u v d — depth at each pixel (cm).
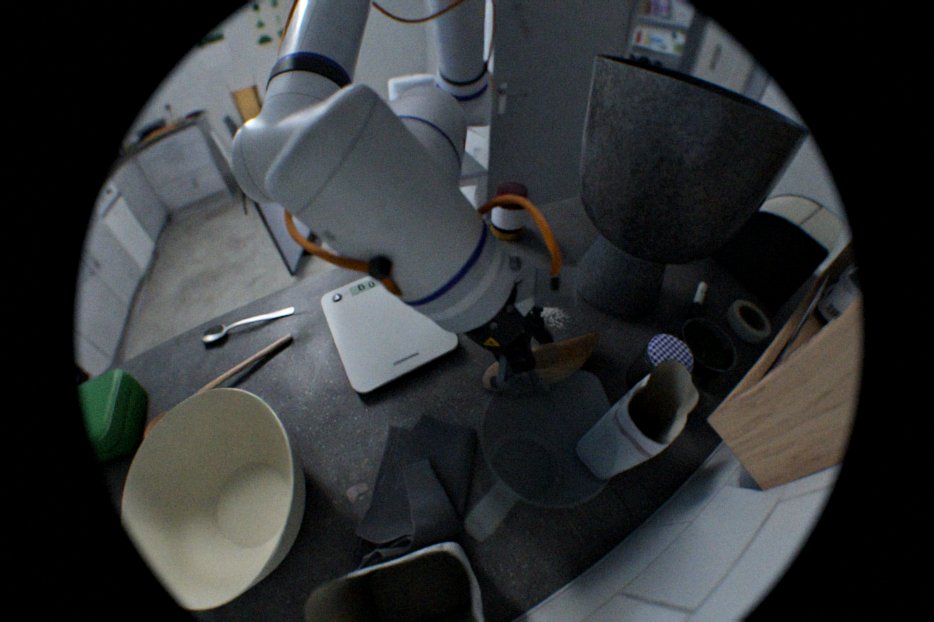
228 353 44.2
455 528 28.6
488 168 151.8
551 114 142.1
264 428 32.9
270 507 30.3
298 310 50.0
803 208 49.4
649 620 12.9
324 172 14.4
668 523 25.6
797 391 13.1
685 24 214.1
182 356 43.4
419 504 29.3
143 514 21.4
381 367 41.3
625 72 23.2
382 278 18.9
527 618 24.2
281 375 42.1
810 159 73.9
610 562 26.3
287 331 47.2
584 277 51.2
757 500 16.2
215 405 30.0
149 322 163.5
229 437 32.5
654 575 17.8
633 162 28.2
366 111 14.3
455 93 74.7
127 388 33.4
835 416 11.0
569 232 64.9
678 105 21.2
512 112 132.3
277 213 157.9
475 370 43.4
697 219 28.3
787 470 14.4
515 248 60.6
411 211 17.6
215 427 31.3
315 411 38.9
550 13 99.0
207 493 29.4
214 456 31.4
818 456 12.2
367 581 24.9
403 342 44.0
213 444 31.5
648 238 33.5
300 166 13.9
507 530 30.7
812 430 12.5
